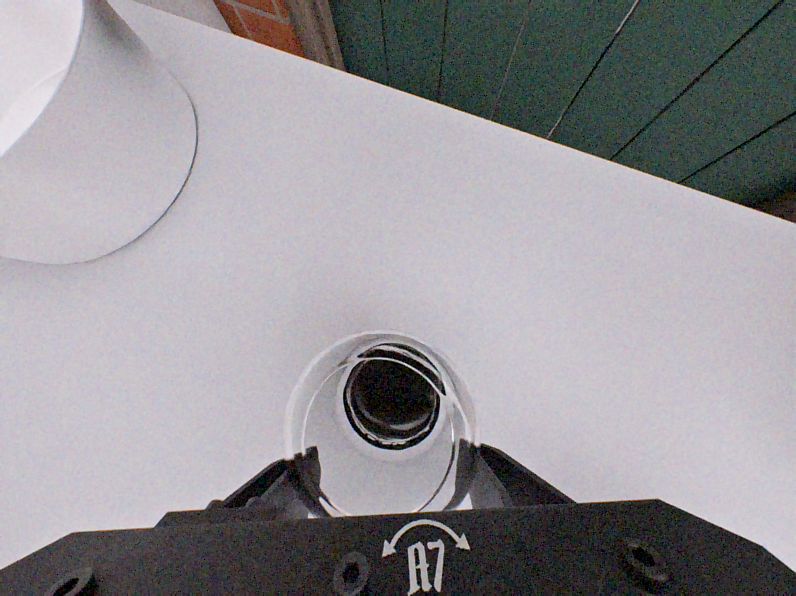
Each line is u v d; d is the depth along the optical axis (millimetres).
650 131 392
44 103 223
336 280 180
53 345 188
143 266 194
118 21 160
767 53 276
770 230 162
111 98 147
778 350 150
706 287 159
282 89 212
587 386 155
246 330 179
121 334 186
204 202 199
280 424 166
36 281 199
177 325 183
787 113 308
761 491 139
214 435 168
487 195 181
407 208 185
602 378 155
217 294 185
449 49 424
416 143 193
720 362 152
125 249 198
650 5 285
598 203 174
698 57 302
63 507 168
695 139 374
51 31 204
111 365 182
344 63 549
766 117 319
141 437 172
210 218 196
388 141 195
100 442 173
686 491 142
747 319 155
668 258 164
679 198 170
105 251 190
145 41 233
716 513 139
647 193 173
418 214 183
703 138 368
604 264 167
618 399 153
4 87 215
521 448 152
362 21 452
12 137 219
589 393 155
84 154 144
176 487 164
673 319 158
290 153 200
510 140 187
